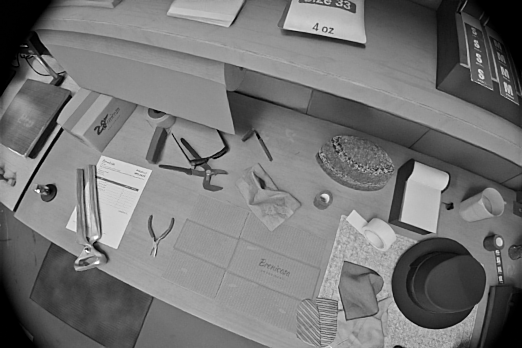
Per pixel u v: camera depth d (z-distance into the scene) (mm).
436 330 649
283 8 383
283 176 819
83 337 1405
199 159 782
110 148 857
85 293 1494
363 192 800
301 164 834
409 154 848
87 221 764
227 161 838
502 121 311
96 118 764
